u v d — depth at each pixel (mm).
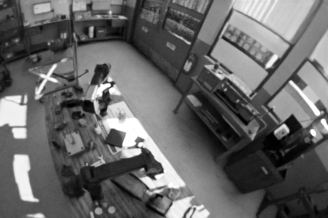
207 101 2321
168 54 2955
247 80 1778
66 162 672
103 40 3750
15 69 1856
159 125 2175
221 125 2012
